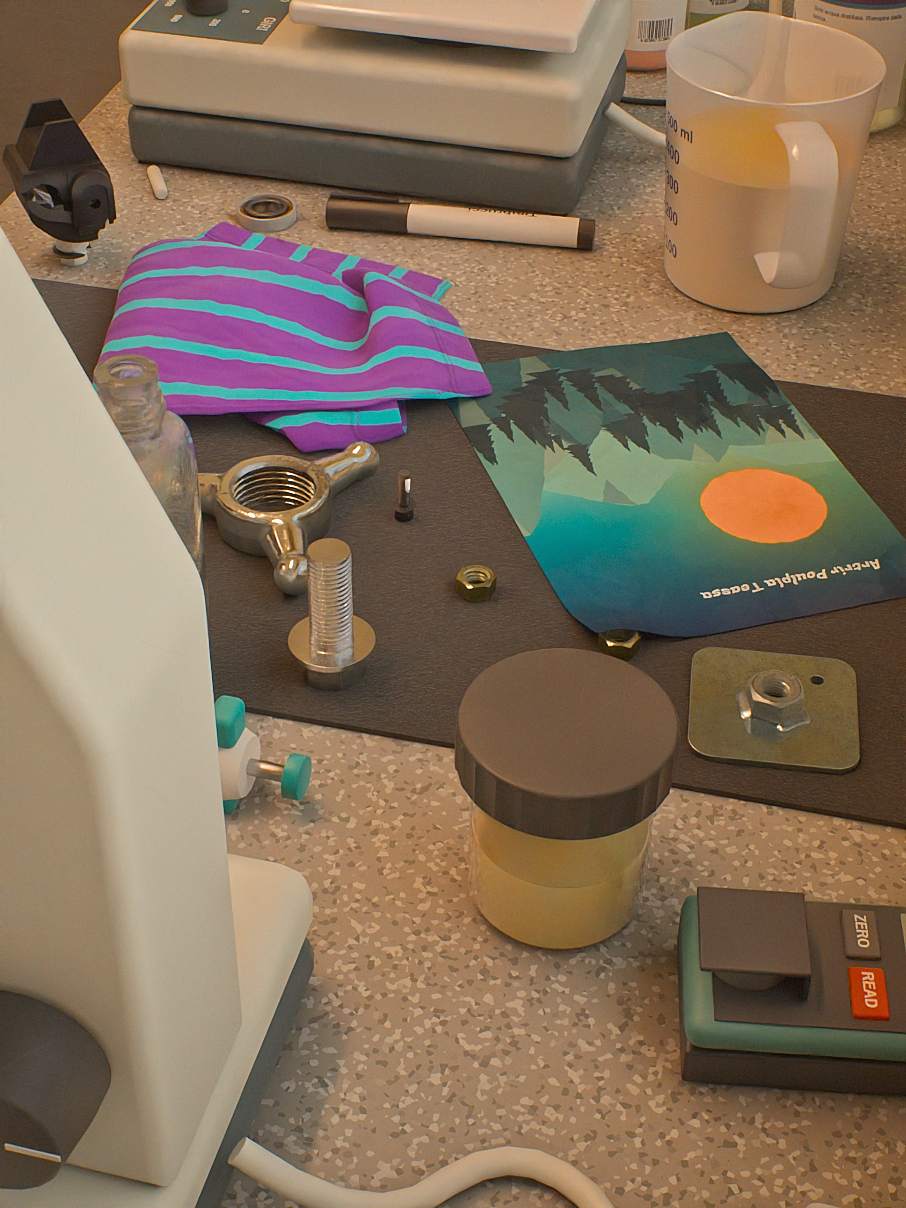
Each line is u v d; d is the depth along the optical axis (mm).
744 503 771
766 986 541
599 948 587
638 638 691
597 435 809
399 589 724
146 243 948
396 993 572
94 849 383
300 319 851
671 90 859
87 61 1769
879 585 729
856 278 929
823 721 663
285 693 676
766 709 659
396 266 927
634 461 794
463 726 556
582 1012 567
